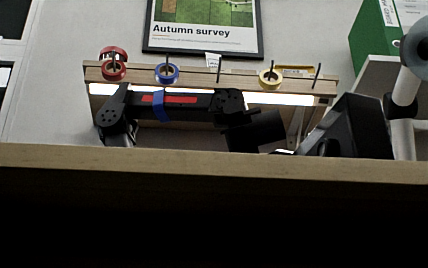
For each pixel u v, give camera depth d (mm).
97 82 1178
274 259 496
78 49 1549
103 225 489
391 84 1347
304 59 1611
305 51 1631
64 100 1440
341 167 455
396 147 1205
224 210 496
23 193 466
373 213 502
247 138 967
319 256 492
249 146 973
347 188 458
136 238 485
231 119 1014
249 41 1617
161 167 438
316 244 498
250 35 1632
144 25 1630
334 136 528
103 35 1590
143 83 1183
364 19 1499
